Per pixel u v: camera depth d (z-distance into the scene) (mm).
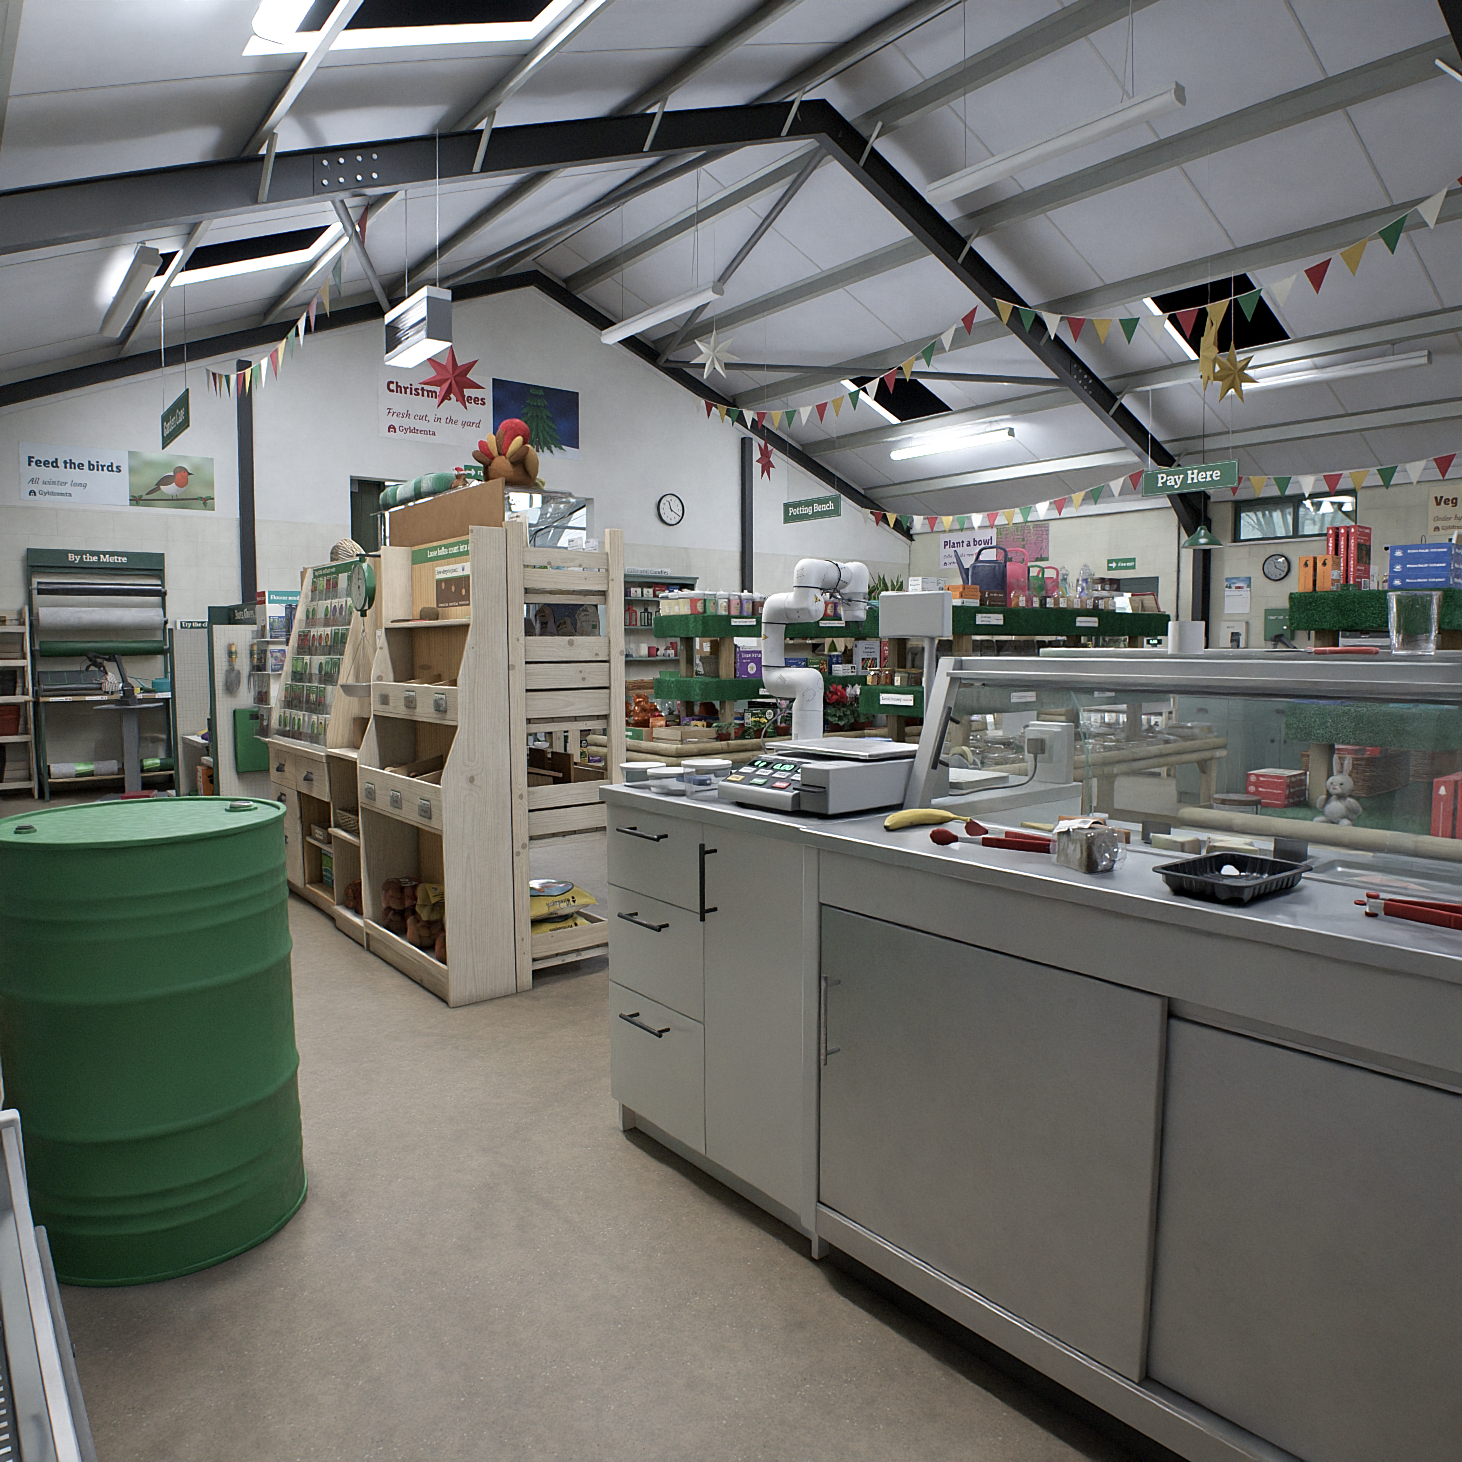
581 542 3767
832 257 9791
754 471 13569
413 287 10504
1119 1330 1445
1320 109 6442
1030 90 7184
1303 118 6553
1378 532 10491
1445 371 8688
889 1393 1646
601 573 3775
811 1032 1932
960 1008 1653
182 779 7432
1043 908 1517
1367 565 3805
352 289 9841
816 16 6144
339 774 4462
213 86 4509
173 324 8782
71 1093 1867
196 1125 1948
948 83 7281
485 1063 3016
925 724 2116
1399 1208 1169
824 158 8313
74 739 8817
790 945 2012
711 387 13036
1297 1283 1267
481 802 3513
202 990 1949
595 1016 3411
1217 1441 1325
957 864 1626
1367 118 6526
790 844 1997
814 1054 1929
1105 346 9894
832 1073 1899
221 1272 1959
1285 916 1264
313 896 4885
